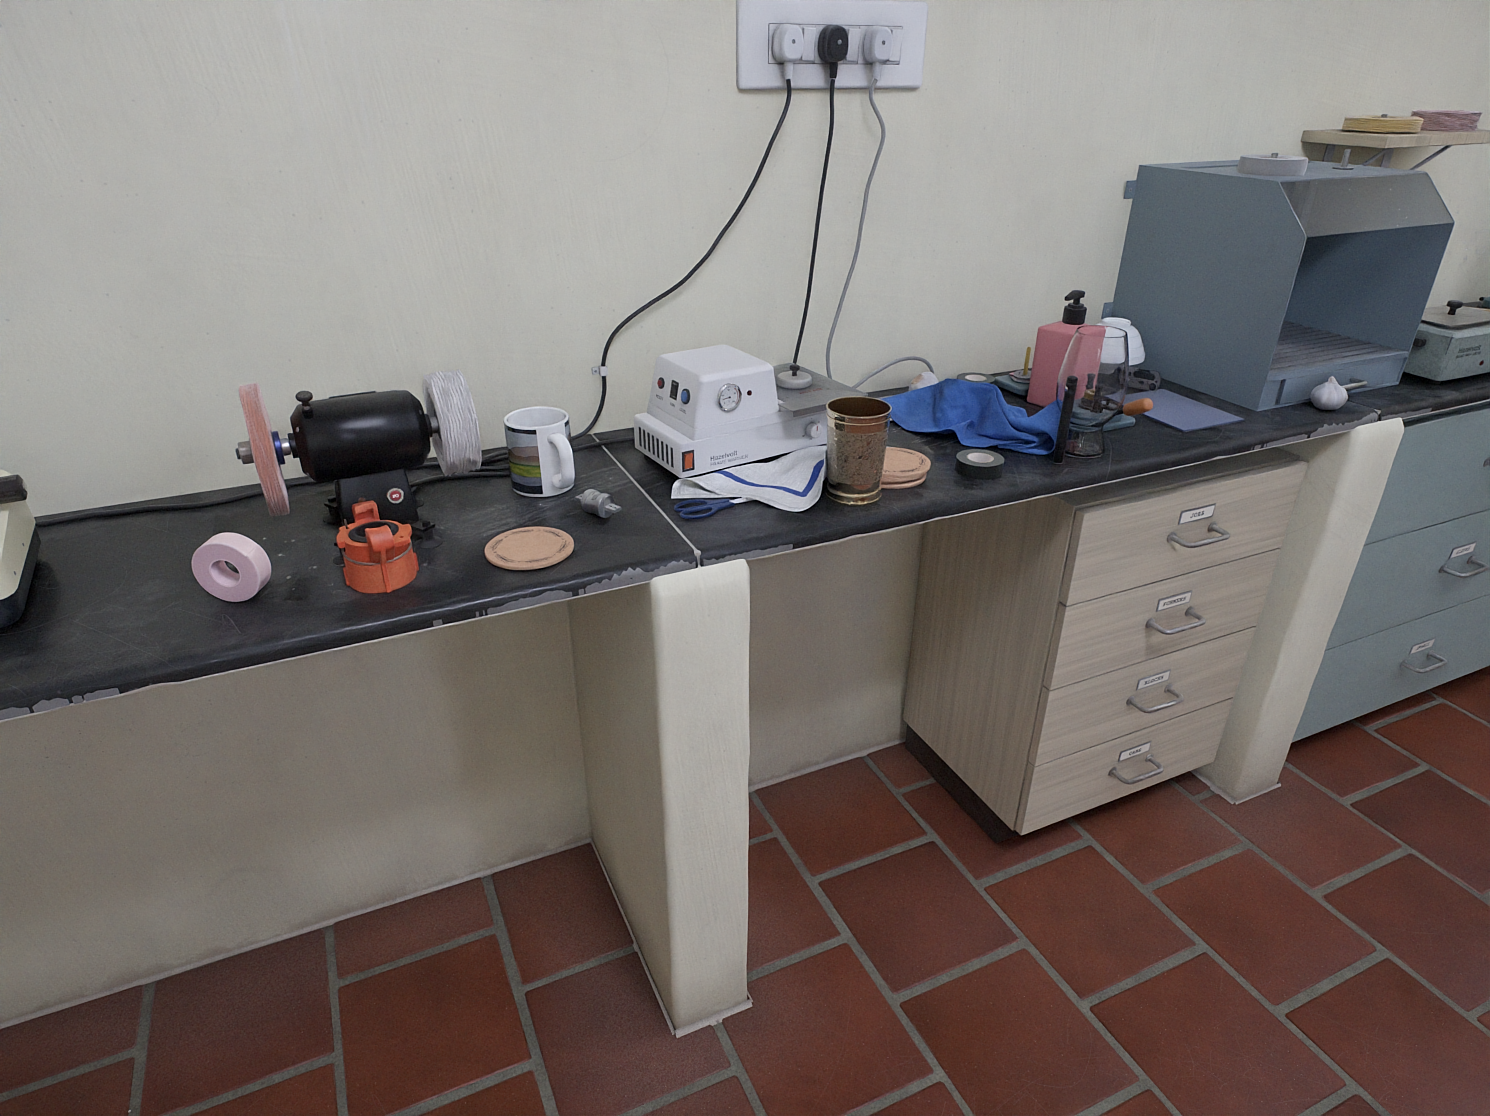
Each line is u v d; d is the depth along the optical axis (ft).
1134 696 5.339
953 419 4.604
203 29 3.292
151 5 3.206
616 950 5.054
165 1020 4.673
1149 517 4.688
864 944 5.093
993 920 5.238
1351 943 5.110
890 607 5.998
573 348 4.365
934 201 4.835
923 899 5.368
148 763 4.375
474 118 3.773
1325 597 5.429
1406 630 6.225
